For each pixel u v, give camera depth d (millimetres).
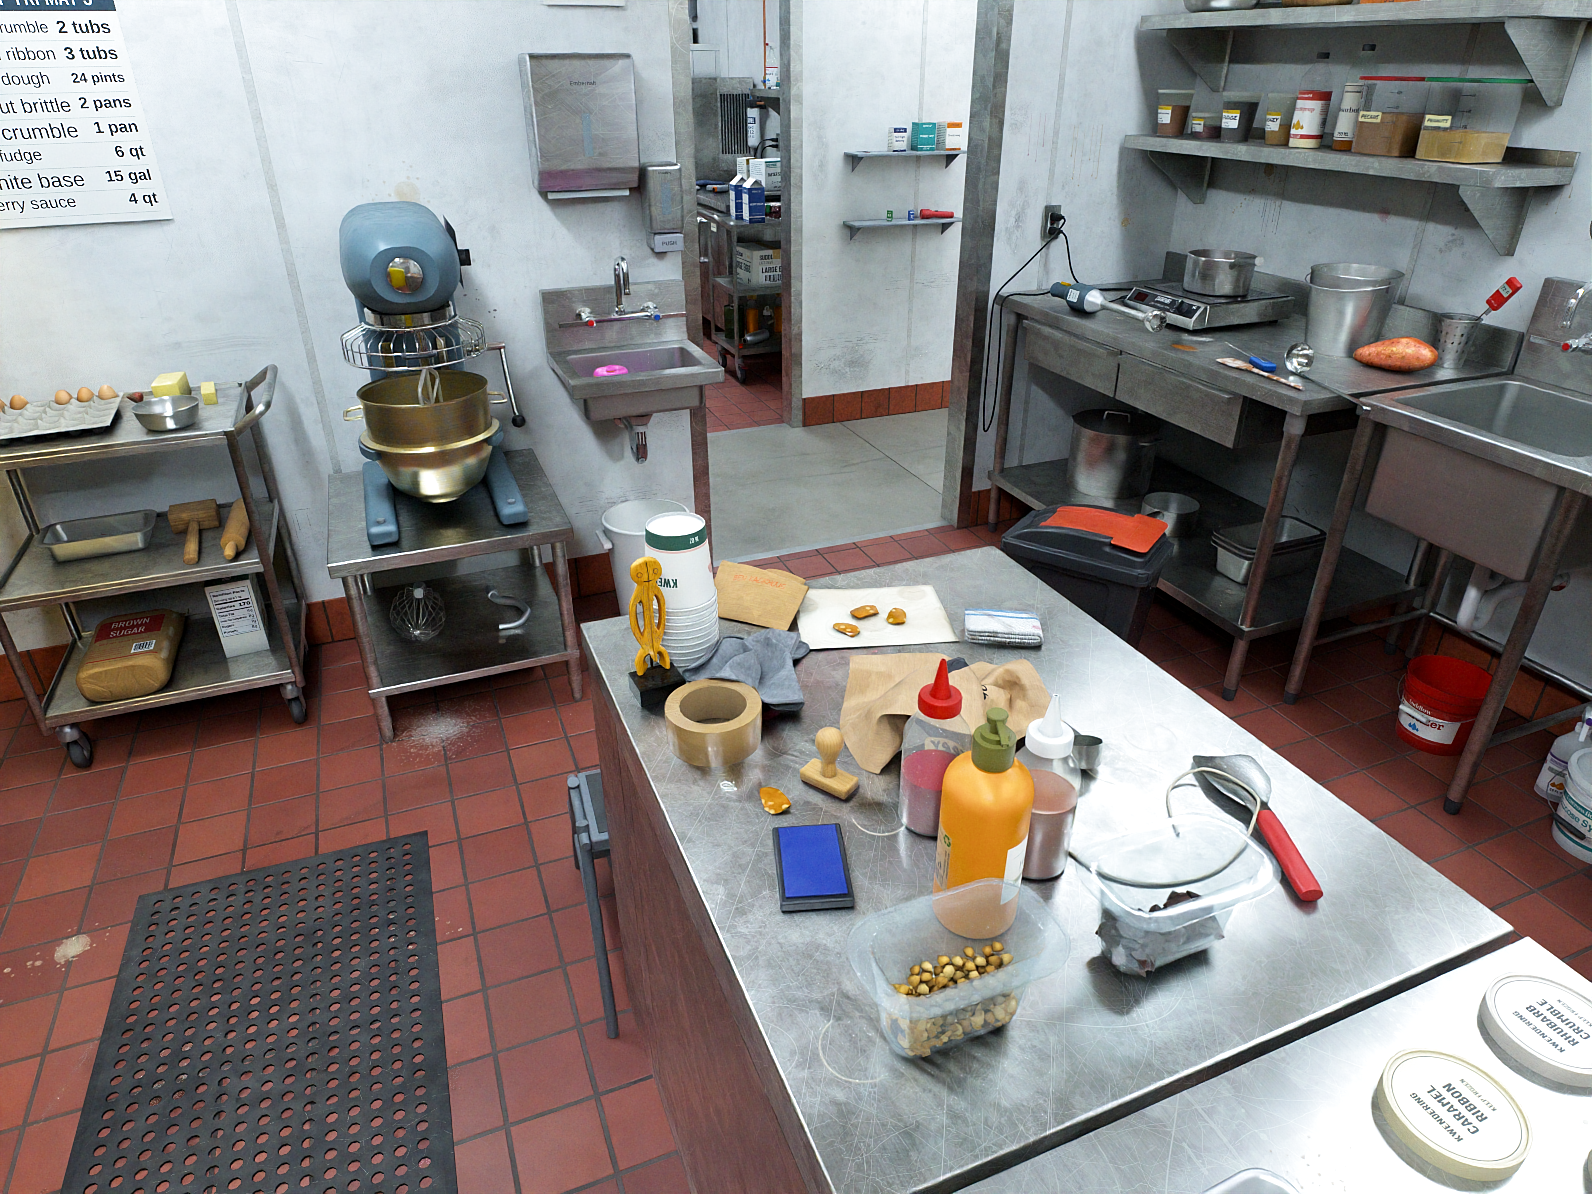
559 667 3045
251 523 2445
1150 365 2860
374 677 2602
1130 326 3071
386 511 2567
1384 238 2938
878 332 4993
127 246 2514
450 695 2910
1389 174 2567
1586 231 2437
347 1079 1798
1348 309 2682
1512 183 2363
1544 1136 744
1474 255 2703
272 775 2580
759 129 6761
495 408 3054
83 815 2438
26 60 2272
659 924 1277
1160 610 3364
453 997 1967
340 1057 1838
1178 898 917
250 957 2044
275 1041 1867
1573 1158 728
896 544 3825
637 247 3004
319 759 2642
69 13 2265
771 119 6716
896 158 4629
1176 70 3432
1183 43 3245
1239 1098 775
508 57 2654
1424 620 2941
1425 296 2855
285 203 2606
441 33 2572
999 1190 711
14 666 2376
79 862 2293
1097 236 3608
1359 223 3004
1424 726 2638
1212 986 870
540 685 2957
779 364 6114
